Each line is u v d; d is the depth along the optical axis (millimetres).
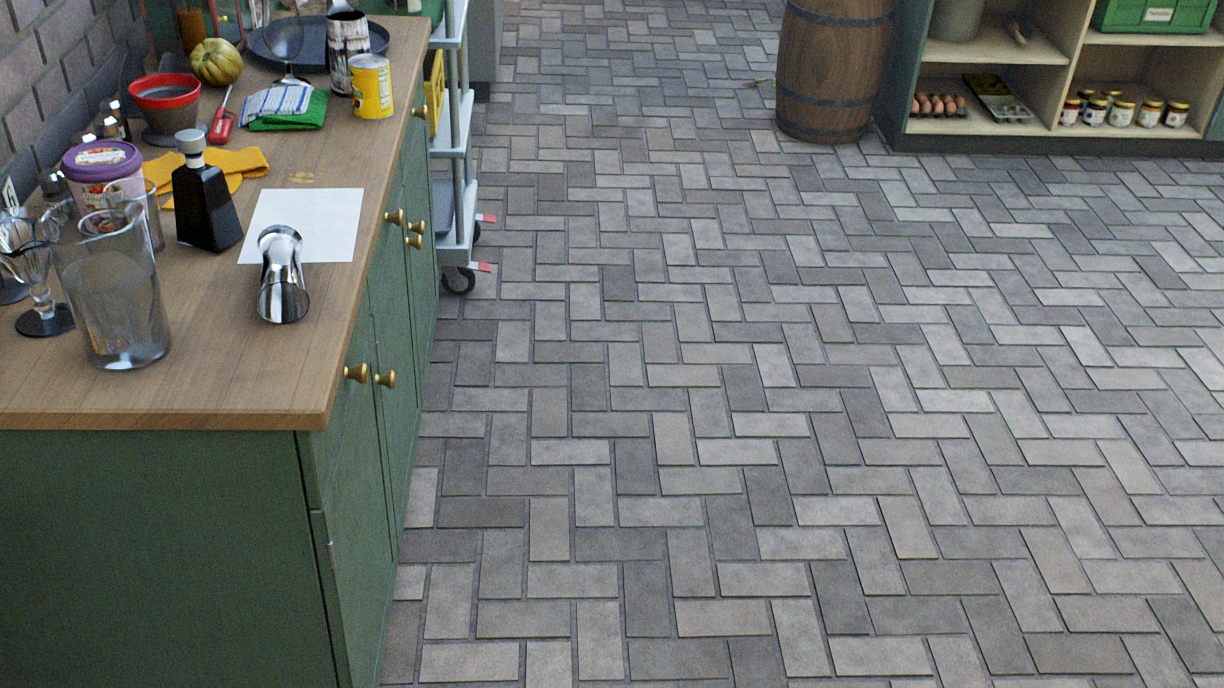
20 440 1354
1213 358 3092
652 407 2800
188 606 1551
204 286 1551
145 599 1538
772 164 3998
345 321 1496
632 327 3092
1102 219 3755
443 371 2886
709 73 4698
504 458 2616
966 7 3923
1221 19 3971
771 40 5070
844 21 3841
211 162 1822
